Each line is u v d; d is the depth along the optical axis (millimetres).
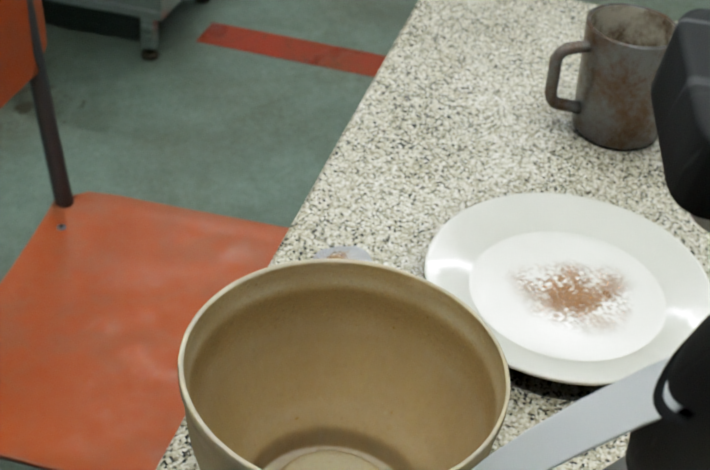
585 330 779
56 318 1180
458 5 1183
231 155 2283
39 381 1102
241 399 634
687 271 827
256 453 637
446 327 631
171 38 2650
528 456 301
